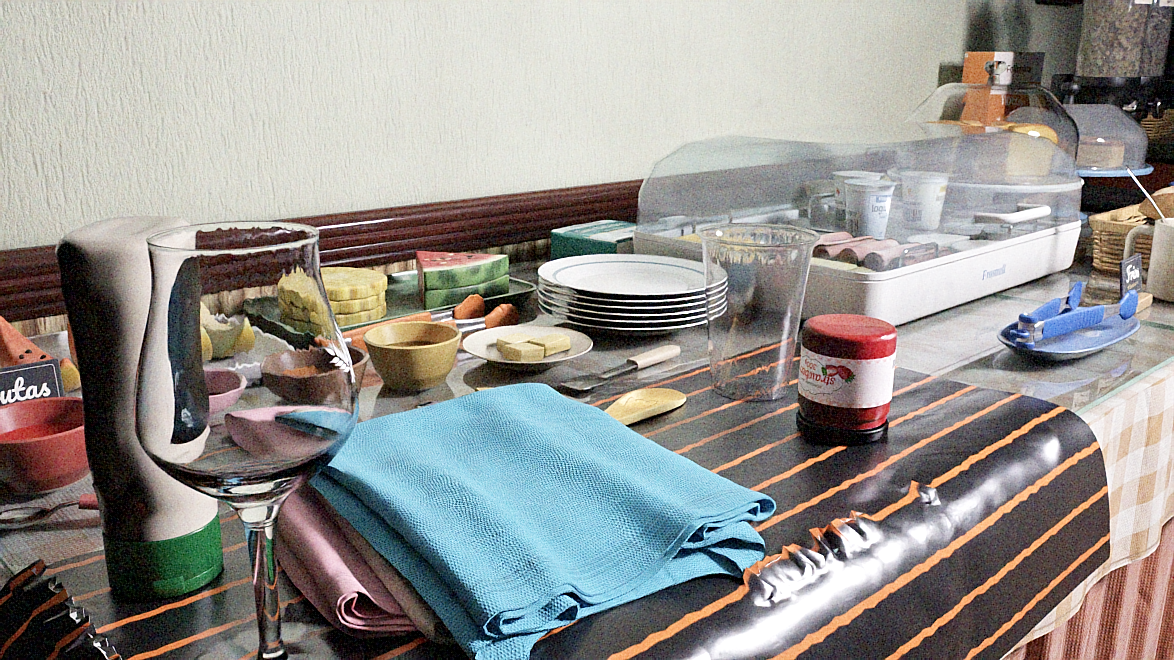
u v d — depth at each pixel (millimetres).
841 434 688
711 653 464
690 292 927
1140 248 1229
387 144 1155
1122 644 1005
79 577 510
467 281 1038
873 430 692
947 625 586
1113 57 1716
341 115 1107
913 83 1922
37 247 917
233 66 1014
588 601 474
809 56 1676
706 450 682
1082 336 957
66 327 952
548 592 454
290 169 1079
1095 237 1273
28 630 474
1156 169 1958
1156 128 2039
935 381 829
